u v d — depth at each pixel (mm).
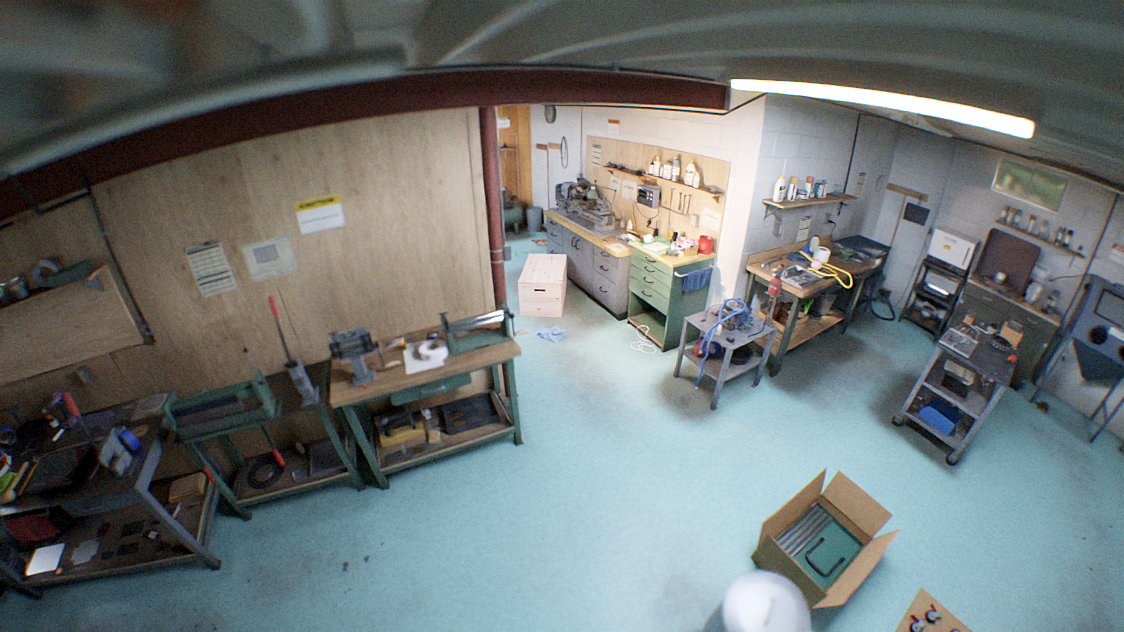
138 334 1518
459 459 2514
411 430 2413
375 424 2398
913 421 2514
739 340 2660
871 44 676
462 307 2477
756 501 2129
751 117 2560
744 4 605
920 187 3584
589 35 1090
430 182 2028
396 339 2297
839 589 1404
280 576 1653
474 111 1954
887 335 3645
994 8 255
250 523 1909
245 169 1538
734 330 2776
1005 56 421
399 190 1969
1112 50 231
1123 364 1511
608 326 3967
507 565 1864
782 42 892
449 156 2010
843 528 1832
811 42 815
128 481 1156
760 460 2406
